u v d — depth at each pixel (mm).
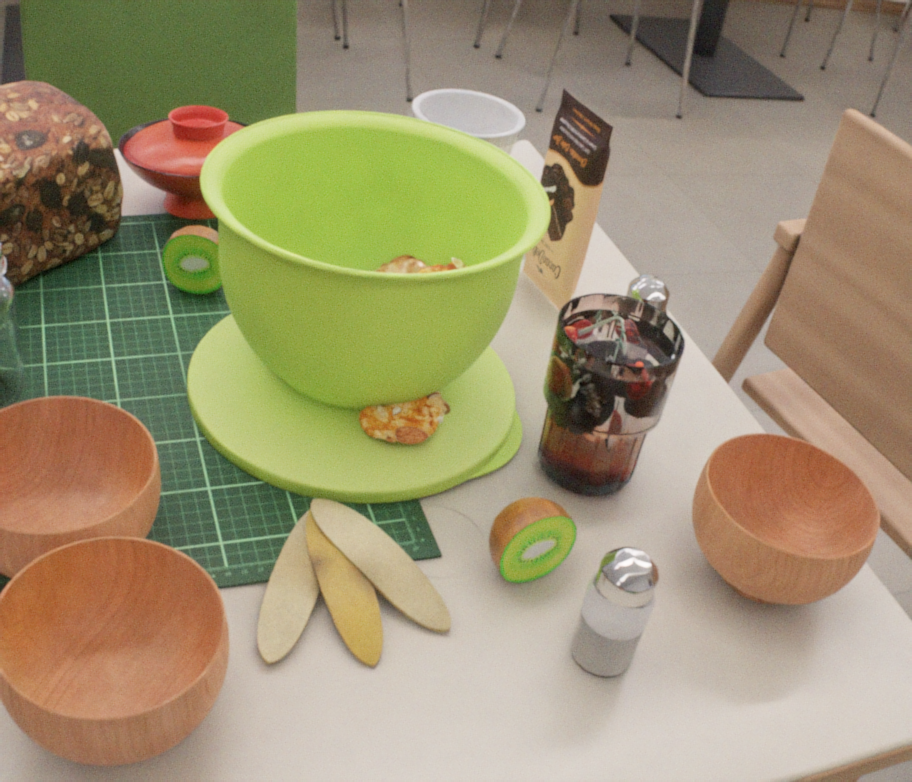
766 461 738
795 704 635
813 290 1093
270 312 696
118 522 580
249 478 719
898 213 976
